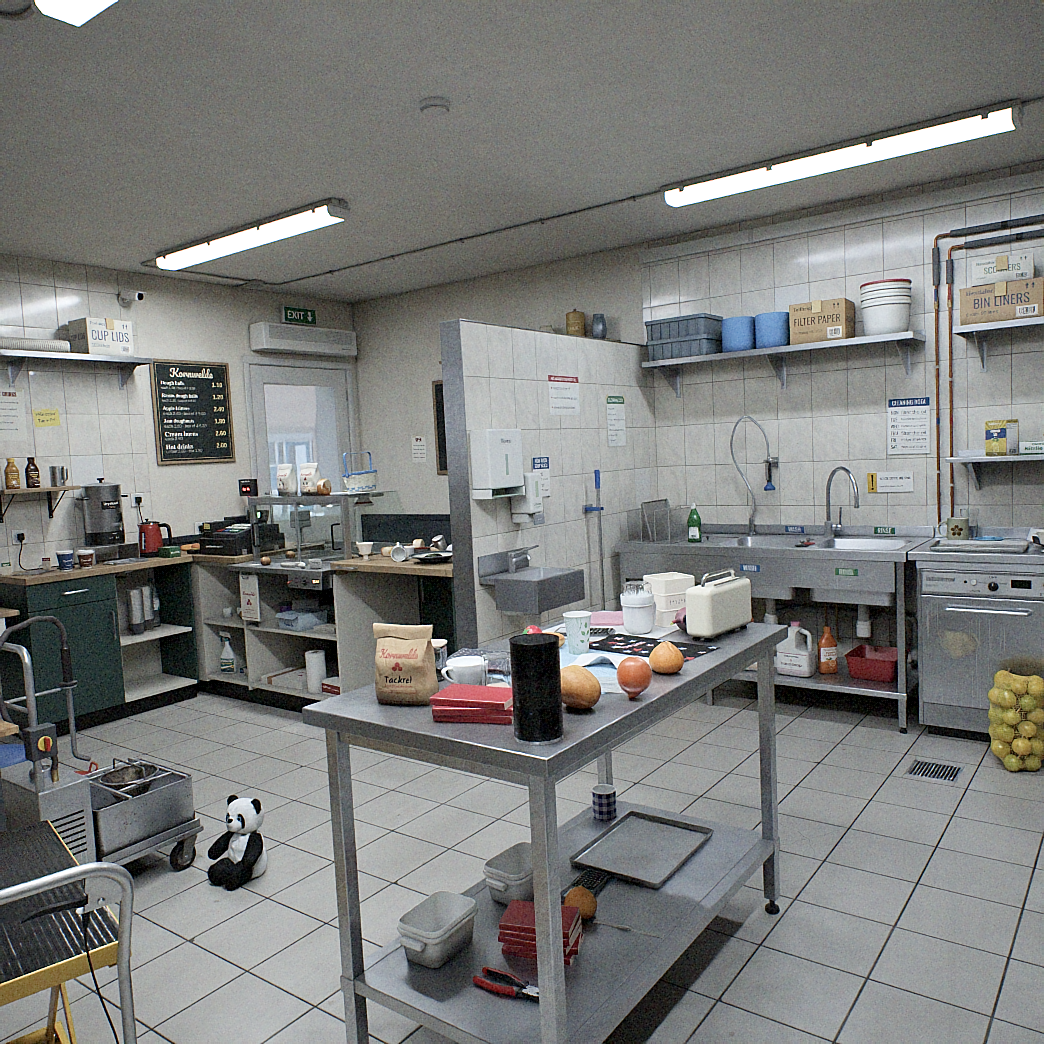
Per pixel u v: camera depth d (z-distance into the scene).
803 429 4.997
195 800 3.831
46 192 3.927
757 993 2.303
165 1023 2.302
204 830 3.511
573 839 2.731
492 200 4.403
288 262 5.542
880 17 2.669
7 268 4.981
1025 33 2.828
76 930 1.587
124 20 2.461
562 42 2.728
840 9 2.606
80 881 1.778
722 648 2.388
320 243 5.099
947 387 4.529
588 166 3.946
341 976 2.077
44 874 1.816
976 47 2.914
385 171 3.873
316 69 2.830
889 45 2.866
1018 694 3.675
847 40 2.814
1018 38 2.862
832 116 3.479
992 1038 2.088
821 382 4.912
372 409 7.073
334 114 3.206
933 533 4.618
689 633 2.495
